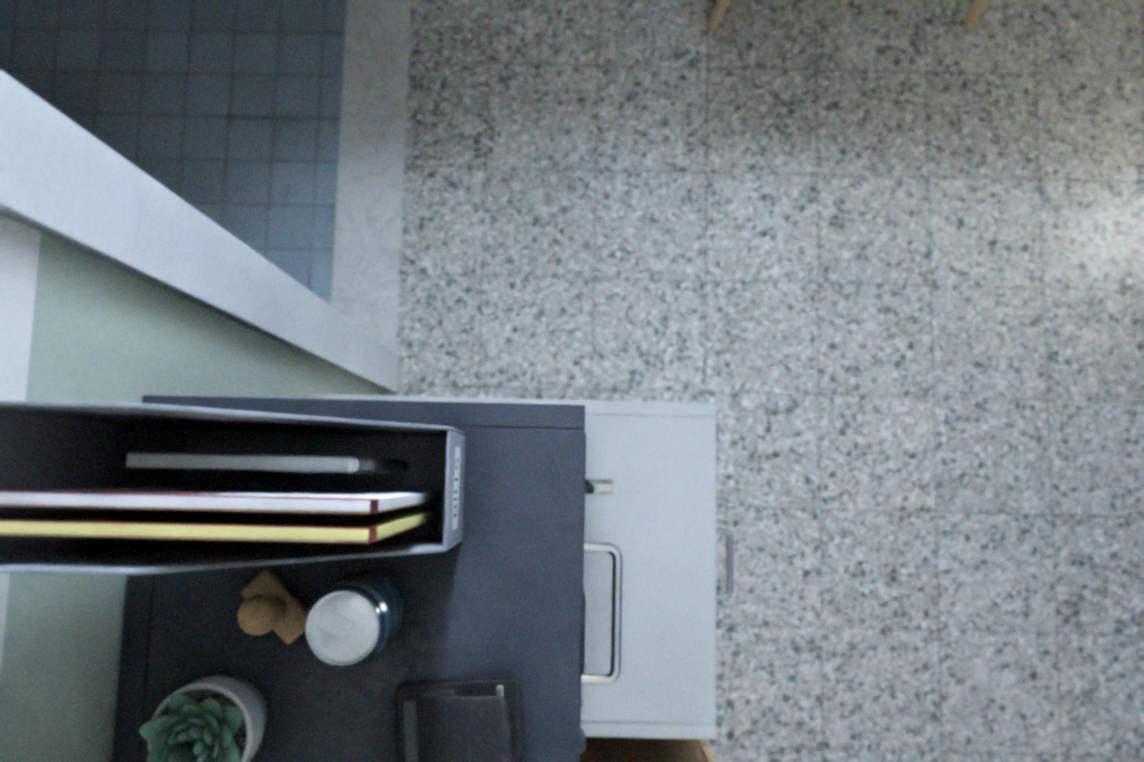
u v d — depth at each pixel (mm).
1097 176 2119
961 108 2138
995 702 1989
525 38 2160
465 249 2104
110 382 784
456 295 2092
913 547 2026
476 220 2111
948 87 2144
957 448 2050
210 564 551
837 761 1976
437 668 805
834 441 2053
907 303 2087
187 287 907
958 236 2105
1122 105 2139
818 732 1983
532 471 824
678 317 2085
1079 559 2023
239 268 1049
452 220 2111
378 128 2136
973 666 1998
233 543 702
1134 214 2109
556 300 2090
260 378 1168
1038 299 2088
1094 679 1994
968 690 1992
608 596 1321
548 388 2069
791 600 2014
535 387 2069
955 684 1994
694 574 1324
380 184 2121
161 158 2131
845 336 2079
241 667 805
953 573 2020
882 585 2017
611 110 2140
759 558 2024
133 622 810
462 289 2093
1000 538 2028
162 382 885
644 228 2108
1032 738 1981
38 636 685
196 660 806
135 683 804
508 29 2162
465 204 2115
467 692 787
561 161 2126
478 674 804
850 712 1987
